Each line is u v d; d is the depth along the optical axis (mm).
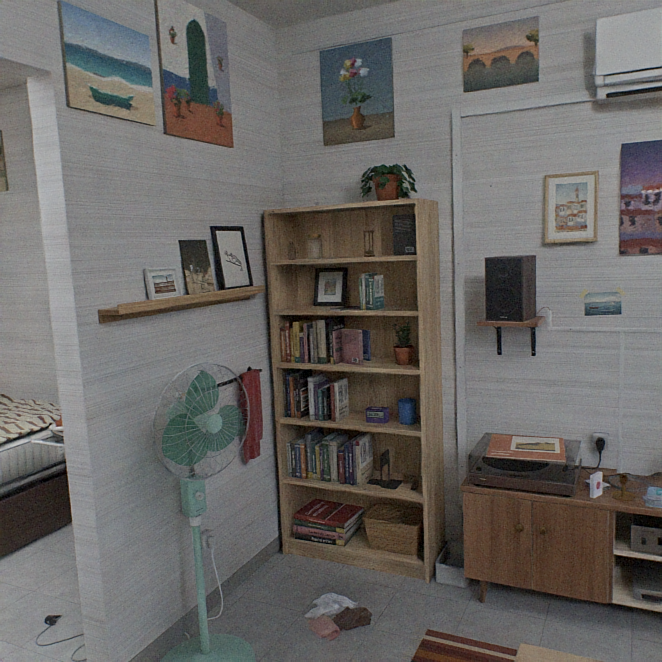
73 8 2062
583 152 2693
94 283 2187
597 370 2789
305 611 2782
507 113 2805
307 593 2927
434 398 2992
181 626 2635
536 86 2738
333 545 3198
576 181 2707
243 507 3052
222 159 2848
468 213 2940
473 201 2922
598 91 2530
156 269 2442
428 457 2920
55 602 2944
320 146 3218
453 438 3123
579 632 2550
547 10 2679
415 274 3071
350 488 3085
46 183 2091
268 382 3241
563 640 2504
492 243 2911
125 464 2336
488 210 2898
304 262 3024
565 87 2689
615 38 2409
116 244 2276
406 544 3043
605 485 2585
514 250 2873
